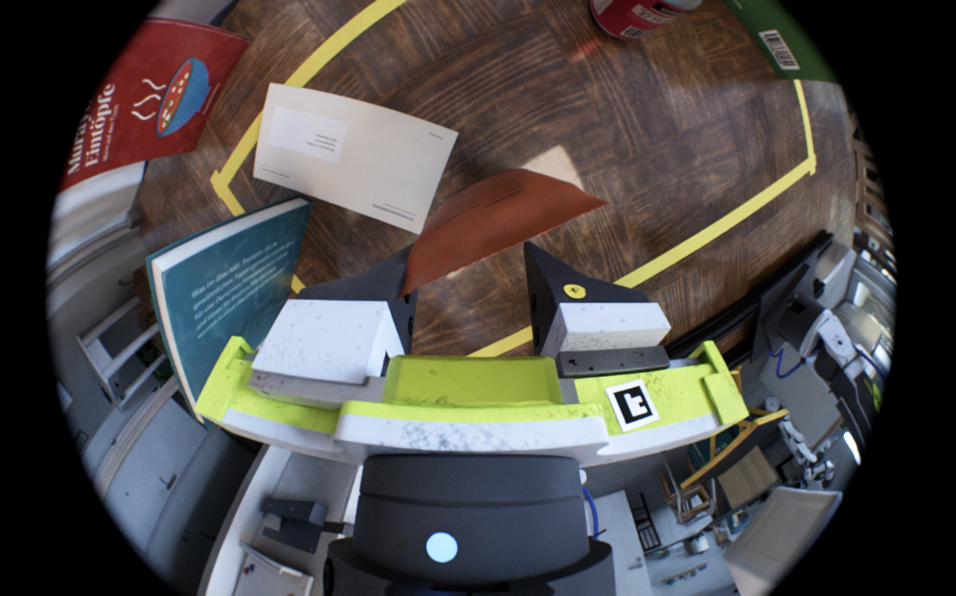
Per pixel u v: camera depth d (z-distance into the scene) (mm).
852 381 101
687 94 183
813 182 191
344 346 65
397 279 91
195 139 198
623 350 75
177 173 222
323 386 58
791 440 1334
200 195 243
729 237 259
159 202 239
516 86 201
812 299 216
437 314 327
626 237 271
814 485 723
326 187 248
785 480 1960
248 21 139
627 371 71
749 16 89
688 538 2729
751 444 882
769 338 285
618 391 66
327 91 199
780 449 2455
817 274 271
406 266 101
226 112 194
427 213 264
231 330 198
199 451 1736
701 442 1910
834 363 145
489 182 134
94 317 499
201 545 1057
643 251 278
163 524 834
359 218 268
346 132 220
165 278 94
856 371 100
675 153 218
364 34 172
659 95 190
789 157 186
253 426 55
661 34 154
